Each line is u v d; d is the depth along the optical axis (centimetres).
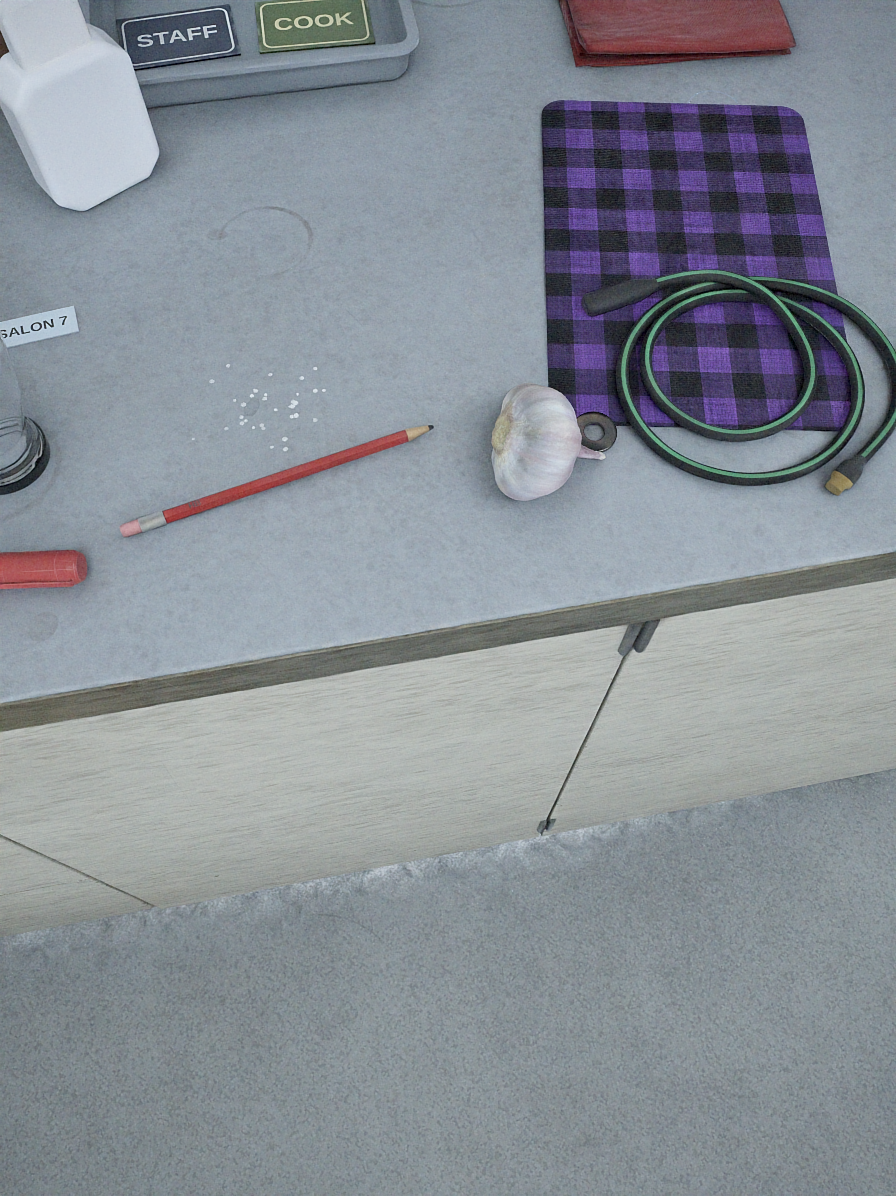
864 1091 119.1
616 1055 120.4
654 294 56.5
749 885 129.6
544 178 60.5
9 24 48.7
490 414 52.9
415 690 62.4
